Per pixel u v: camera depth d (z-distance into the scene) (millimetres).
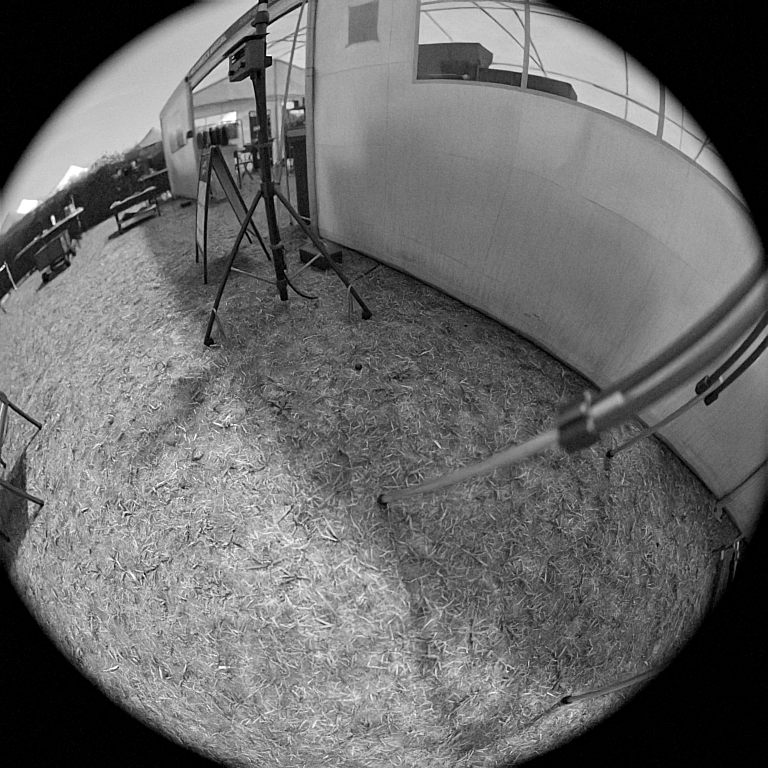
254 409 865
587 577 498
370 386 951
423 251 1293
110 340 1097
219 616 447
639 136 334
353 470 748
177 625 399
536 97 500
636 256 595
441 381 957
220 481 682
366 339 1111
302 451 780
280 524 634
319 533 627
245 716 250
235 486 691
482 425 856
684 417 637
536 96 497
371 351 1066
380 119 963
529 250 909
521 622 442
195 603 455
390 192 1210
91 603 334
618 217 576
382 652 422
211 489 676
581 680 266
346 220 1541
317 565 571
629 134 359
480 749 178
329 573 560
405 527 645
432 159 951
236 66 435
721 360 431
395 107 871
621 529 574
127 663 249
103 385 892
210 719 215
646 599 379
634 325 715
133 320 1192
